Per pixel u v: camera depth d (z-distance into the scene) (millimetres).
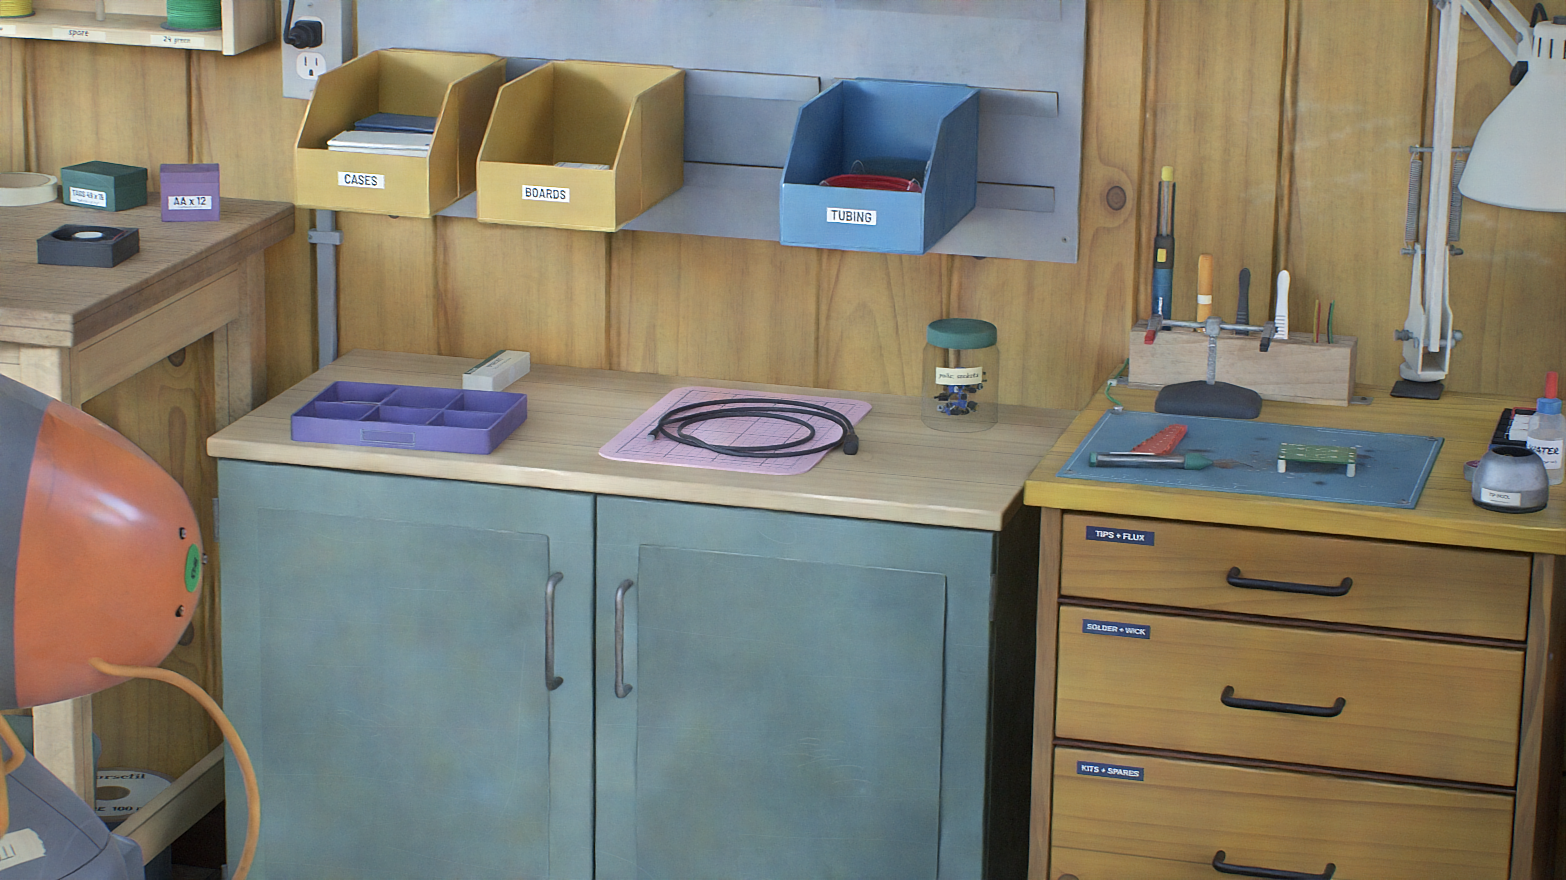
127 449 2009
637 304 4155
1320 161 3913
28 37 4144
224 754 3976
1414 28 3852
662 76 4053
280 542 3892
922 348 4079
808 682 3773
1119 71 3945
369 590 3878
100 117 4271
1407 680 3393
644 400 4055
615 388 4101
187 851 4465
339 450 3849
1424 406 3691
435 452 3845
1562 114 3197
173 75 4234
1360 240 3922
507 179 3881
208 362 4317
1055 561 3453
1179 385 3683
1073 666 3474
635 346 4168
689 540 3772
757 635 3775
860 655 3751
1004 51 3960
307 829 3968
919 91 3981
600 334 4175
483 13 4104
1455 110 3862
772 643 3773
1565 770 3873
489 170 3884
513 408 3917
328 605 3895
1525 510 3341
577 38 4083
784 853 3828
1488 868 3417
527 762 3879
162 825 4132
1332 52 3881
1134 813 3495
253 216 4154
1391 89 3874
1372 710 3408
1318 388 3687
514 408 3921
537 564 3820
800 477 3778
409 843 3940
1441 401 3710
